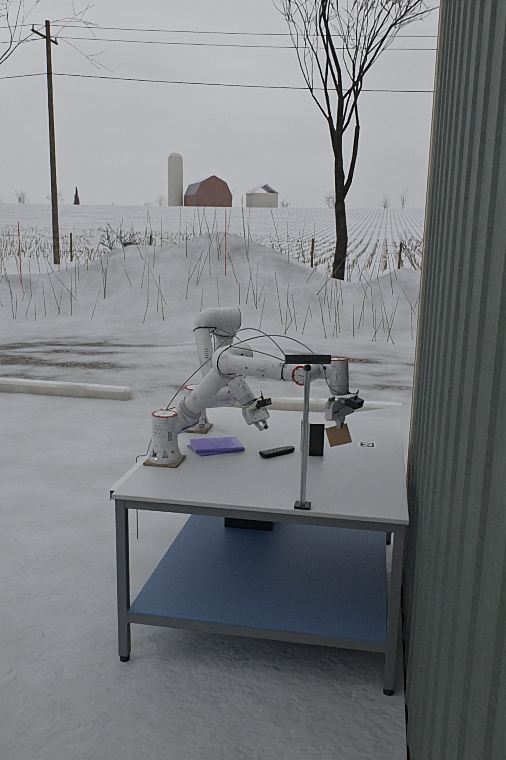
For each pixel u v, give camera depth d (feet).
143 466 10.469
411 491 10.878
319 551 11.663
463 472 4.692
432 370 8.198
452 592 5.145
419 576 7.996
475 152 5.341
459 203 6.310
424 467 8.463
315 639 9.370
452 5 8.563
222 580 10.659
